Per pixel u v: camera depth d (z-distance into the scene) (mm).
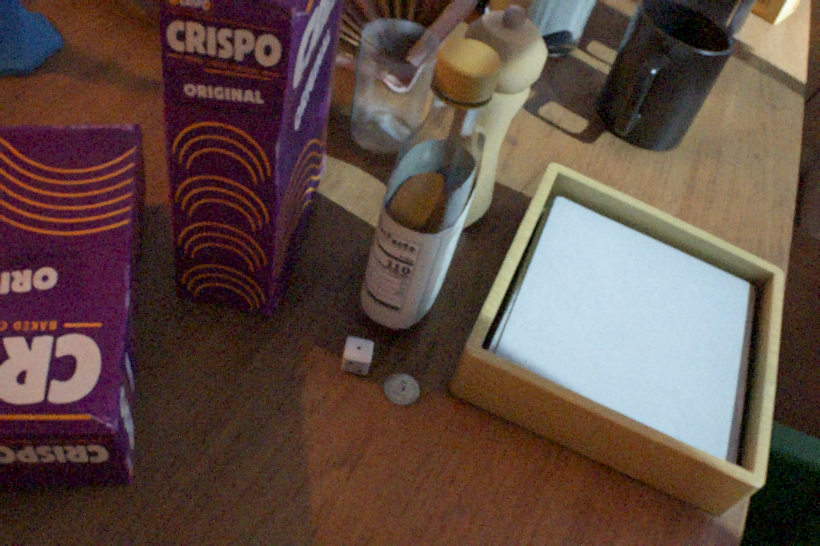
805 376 925
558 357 454
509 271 470
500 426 452
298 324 472
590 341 467
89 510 373
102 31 624
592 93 695
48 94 562
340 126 596
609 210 545
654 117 627
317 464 415
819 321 994
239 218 406
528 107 660
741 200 639
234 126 358
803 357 945
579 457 448
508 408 445
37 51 579
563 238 519
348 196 549
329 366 457
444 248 418
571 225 529
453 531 405
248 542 380
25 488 372
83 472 367
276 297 464
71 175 421
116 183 427
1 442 332
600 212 550
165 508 382
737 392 463
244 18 313
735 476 405
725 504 425
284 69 331
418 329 486
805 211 1872
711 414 448
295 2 314
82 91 571
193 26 319
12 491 370
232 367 444
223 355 447
